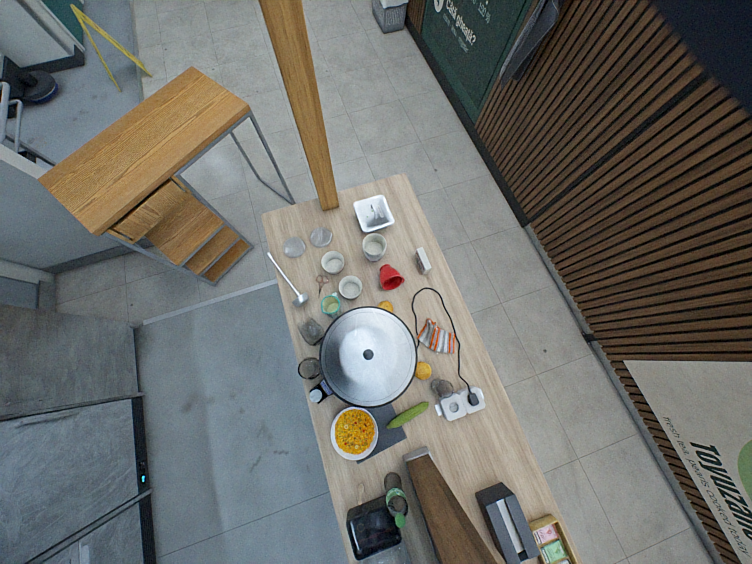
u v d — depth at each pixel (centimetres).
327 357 78.1
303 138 85.1
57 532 120.0
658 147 124.0
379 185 131.8
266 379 191.9
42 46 265.5
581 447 177.9
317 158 94.9
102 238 198.1
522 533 83.0
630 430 180.6
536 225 209.4
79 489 133.4
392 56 288.8
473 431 99.5
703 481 148.0
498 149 223.9
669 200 124.9
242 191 239.0
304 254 121.1
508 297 208.7
